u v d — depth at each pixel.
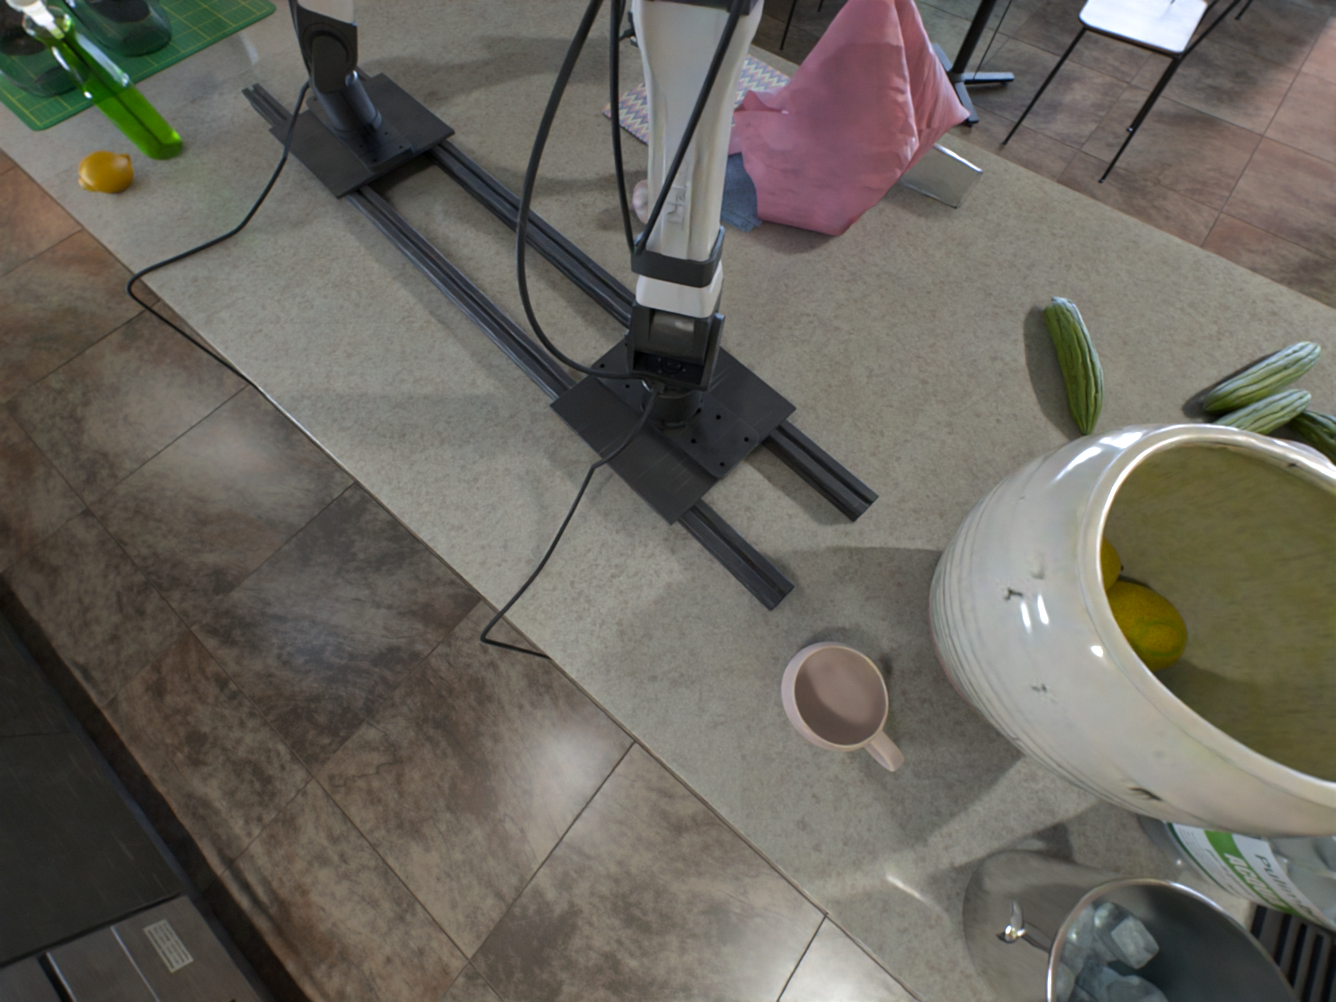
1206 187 2.158
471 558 0.542
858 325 0.657
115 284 1.985
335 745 1.366
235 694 1.416
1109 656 0.273
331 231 0.724
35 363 1.844
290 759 1.353
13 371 1.831
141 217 0.737
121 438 1.725
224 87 0.851
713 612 0.519
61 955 0.910
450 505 0.565
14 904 0.918
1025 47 2.541
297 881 1.251
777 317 0.662
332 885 1.248
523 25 0.915
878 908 0.425
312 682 1.427
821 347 0.644
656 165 0.338
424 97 0.838
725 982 1.174
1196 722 0.254
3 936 0.871
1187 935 0.351
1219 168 2.202
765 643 0.507
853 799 0.456
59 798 1.127
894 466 0.580
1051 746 0.314
